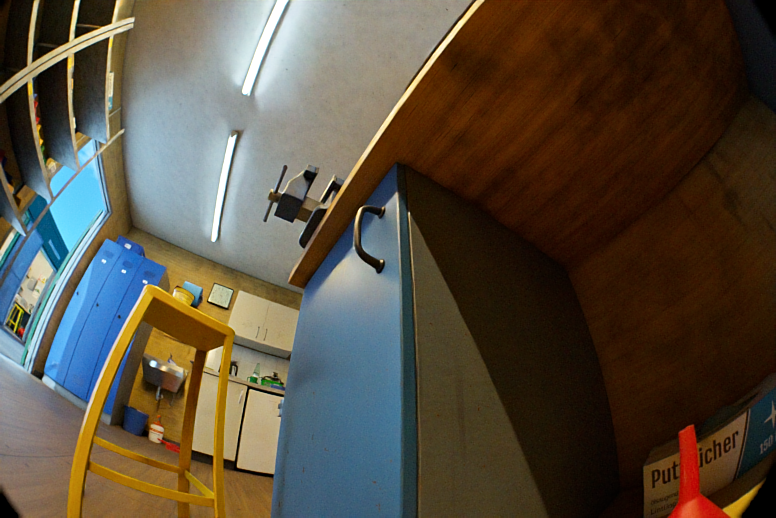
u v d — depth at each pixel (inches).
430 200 18.21
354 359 13.33
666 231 18.35
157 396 75.23
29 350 35.52
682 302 14.95
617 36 9.88
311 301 26.01
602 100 13.75
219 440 17.61
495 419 10.28
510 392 11.77
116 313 73.41
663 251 18.30
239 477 58.22
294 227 110.98
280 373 118.08
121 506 11.17
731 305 9.54
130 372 71.84
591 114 14.78
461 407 9.83
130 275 84.14
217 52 57.30
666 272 17.47
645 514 4.77
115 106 59.96
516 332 14.98
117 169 79.25
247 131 78.08
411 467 7.39
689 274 14.90
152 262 93.22
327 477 10.72
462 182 20.46
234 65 61.21
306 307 27.06
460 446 8.66
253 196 98.59
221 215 106.03
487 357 12.37
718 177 12.38
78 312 61.62
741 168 9.22
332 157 86.36
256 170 89.71
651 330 17.28
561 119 15.58
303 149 83.98
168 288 106.41
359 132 79.55
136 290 83.11
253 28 53.69
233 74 63.27
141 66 54.43
